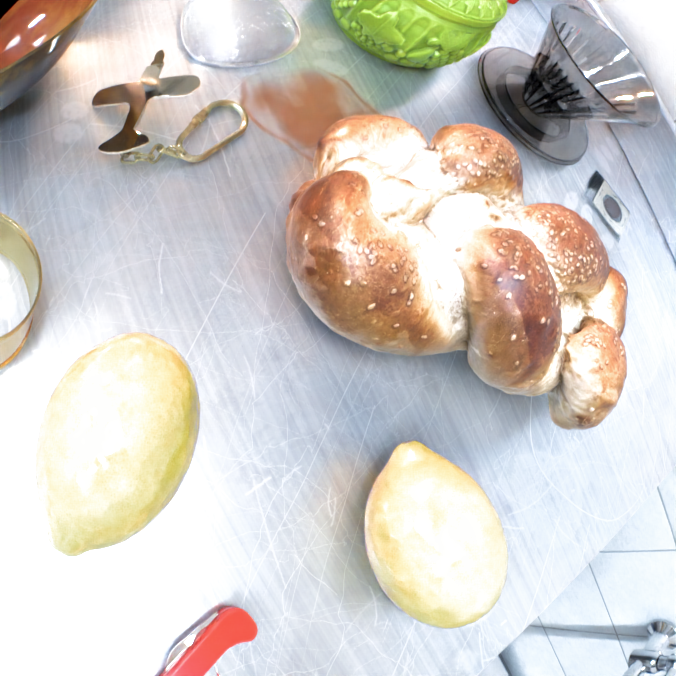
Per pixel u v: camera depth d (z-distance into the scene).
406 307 0.248
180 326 0.230
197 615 0.218
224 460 0.236
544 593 0.341
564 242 0.285
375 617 0.270
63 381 0.160
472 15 0.280
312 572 0.254
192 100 0.238
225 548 0.231
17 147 0.174
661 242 0.495
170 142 0.230
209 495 0.230
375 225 0.233
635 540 0.723
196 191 0.239
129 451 0.160
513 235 0.260
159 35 0.223
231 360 0.244
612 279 0.341
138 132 0.205
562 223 0.287
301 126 0.278
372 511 0.247
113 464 0.156
